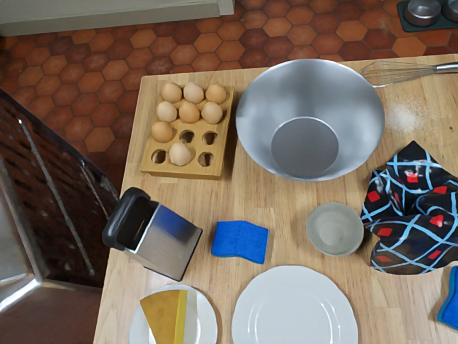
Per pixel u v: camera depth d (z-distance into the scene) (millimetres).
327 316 558
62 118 1843
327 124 717
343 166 604
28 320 621
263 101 677
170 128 696
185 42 1965
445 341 529
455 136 672
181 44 1962
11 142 836
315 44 1830
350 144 652
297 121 731
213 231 654
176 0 1934
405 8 1819
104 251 937
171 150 651
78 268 742
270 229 641
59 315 688
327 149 693
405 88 734
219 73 820
